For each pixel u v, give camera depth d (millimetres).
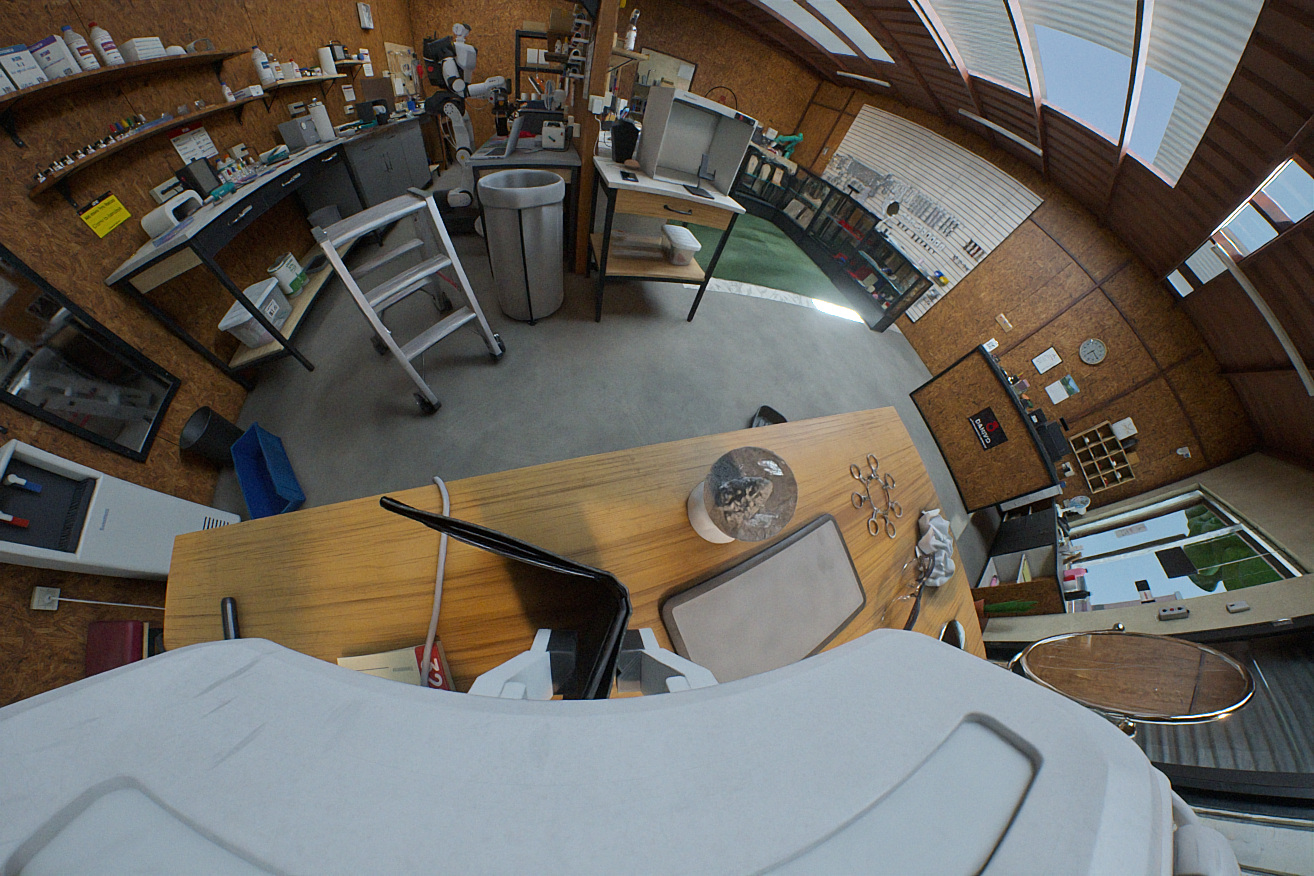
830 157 3238
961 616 250
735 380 1589
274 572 91
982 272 2005
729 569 196
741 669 163
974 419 1785
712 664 161
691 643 165
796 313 2262
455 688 116
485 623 141
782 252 3046
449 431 1007
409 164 1405
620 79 2384
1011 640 973
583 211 1266
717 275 2137
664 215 997
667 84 3621
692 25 1689
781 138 3396
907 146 2053
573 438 1163
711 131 947
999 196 1401
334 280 1100
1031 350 1732
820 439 293
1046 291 1376
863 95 2106
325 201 838
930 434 2232
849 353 2269
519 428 1110
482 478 179
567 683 68
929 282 2091
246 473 493
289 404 747
